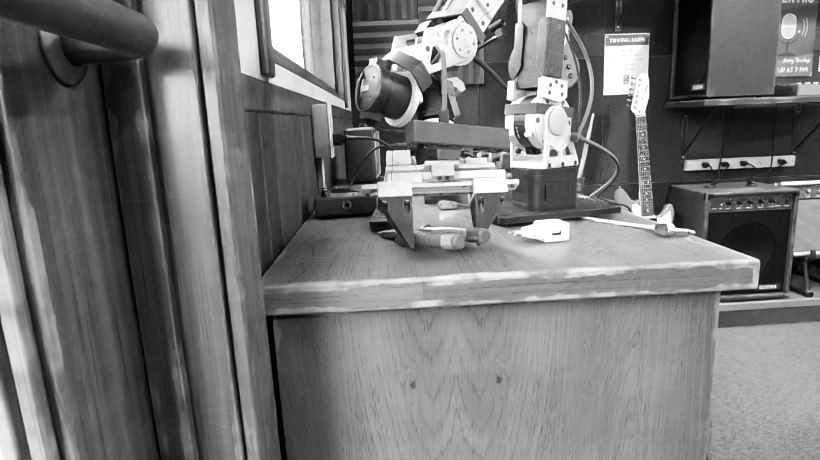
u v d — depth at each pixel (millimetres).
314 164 1149
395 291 581
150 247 417
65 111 347
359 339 612
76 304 349
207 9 400
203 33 403
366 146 1472
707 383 639
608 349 625
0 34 289
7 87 293
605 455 655
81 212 361
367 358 617
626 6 2485
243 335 454
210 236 429
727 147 2727
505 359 623
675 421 648
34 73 317
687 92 2488
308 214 1025
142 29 305
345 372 620
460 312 610
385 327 610
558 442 649
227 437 467
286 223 798
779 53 2633
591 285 587
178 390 443
